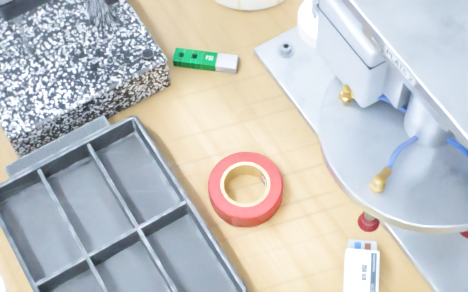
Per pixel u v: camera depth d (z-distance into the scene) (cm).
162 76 81.2
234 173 77.7
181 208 74.8
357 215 76.2
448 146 61.7
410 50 51.8
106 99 79.2
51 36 81.2
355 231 75.5
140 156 79.4
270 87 83.0
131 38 80.8
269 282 73.5
